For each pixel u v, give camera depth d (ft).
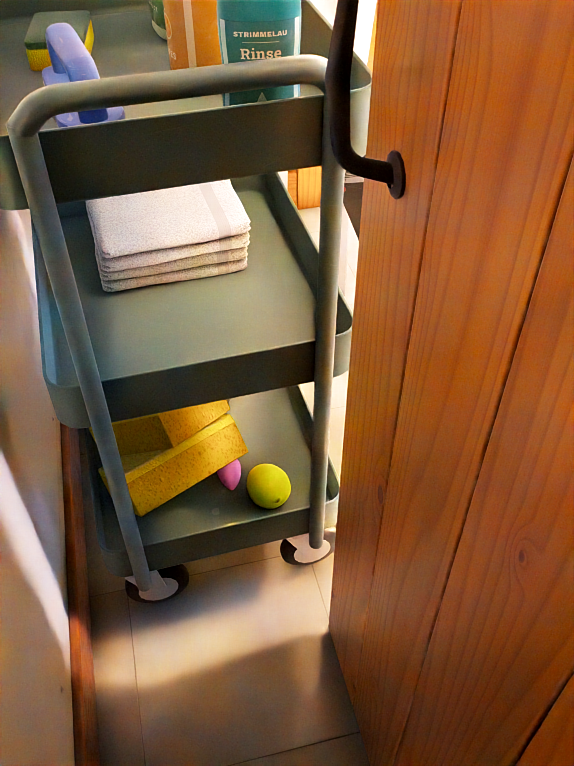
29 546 2.858
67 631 3.428
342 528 3.052
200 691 3.617
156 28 2.965
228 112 2.082
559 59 1.052
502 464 1.463
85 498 4.421
